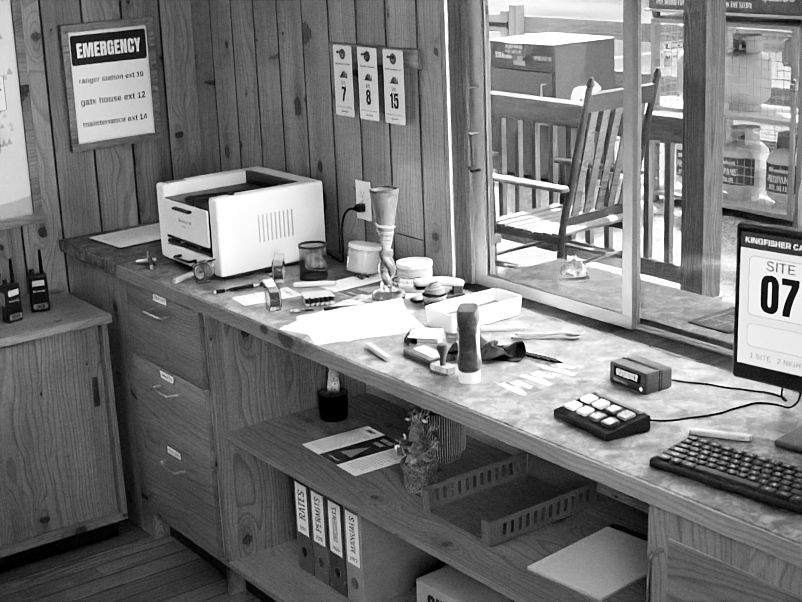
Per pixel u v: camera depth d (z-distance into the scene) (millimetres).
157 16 4450
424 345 3113
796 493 2237
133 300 4031
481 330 3242
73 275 4431
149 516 4317
